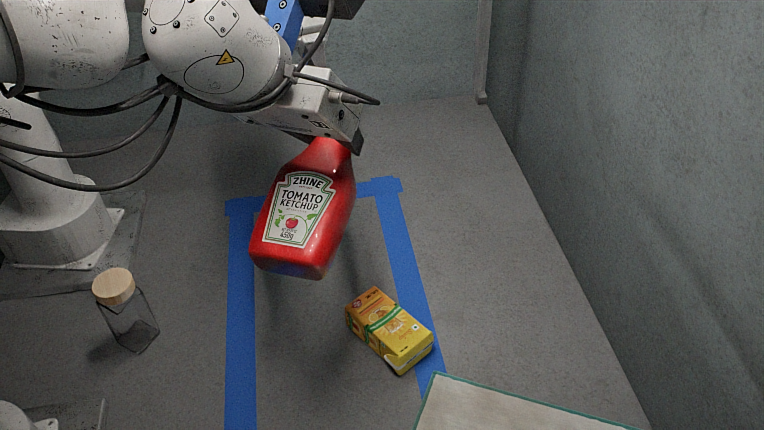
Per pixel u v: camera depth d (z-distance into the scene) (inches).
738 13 23.54
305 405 28.37
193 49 16.33
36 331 31.86
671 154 29.65
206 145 43.64
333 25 44.23
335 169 23.94
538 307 32.17
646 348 34.56
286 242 22.39
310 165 24.20
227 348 30.82
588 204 39.96
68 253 33.80
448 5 44.60
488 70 48.81
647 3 29.87
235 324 31.91
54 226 32.54
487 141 42.99
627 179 34.36
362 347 30.67
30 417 27.43
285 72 19.11
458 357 30.06
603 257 38.73
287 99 20.09
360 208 38.25
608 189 36.85
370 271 34.39
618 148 34.93
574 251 43.28
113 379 29.61
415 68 47.65
